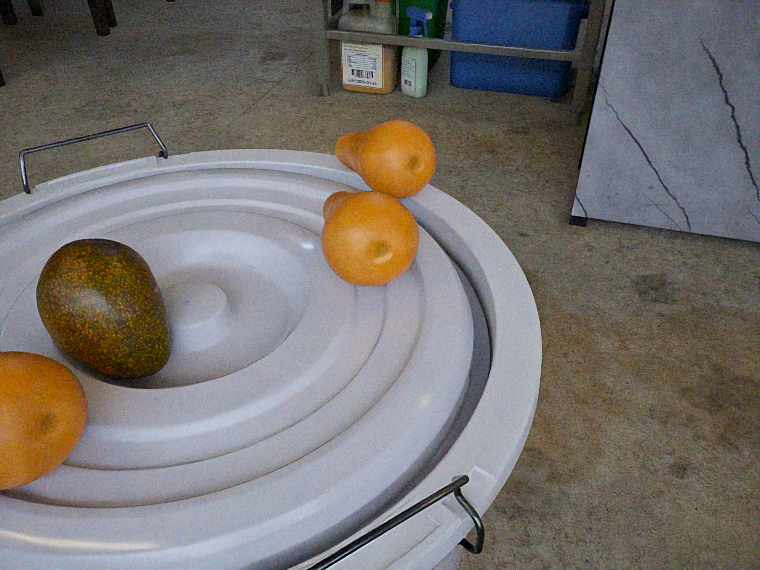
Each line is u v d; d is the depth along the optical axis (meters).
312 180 0.602
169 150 1.885
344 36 2.056
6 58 2.469
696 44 1.255
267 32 2.726
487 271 0.500
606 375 1.178
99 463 0.369
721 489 0.994
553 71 2.116
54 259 0.405
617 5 1.255
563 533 0.936
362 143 0.566
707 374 1.180
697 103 1.315
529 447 1.054
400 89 2.240
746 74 1.260
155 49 2.559
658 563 0.903
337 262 0.446
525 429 0.388
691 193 1.423
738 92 1.282
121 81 2.298
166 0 3.073
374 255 0.442
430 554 0.328
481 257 0.514
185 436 0.381
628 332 1.268
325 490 0.345
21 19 2.844
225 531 0.326
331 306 0.463
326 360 0.424
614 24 1.275
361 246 0.436
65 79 2.310
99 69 2.388
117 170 0.638
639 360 1.208
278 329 0.481
